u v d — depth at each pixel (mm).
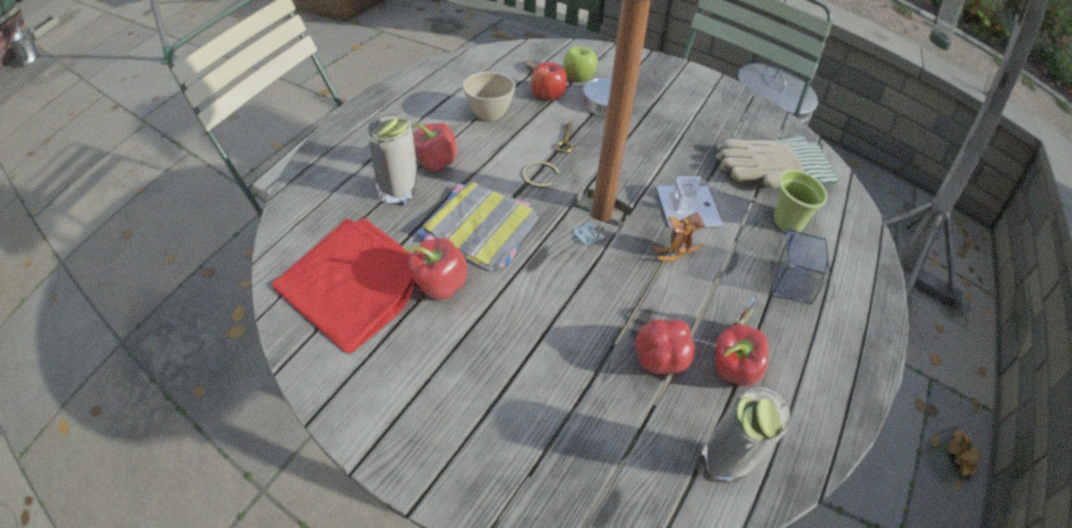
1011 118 1742
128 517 1202
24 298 1649
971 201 2096
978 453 1324
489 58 1337
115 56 2874
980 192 2040
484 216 971
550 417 749
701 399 769
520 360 807
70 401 1407
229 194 2046
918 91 1998
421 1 3143
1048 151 1615
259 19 1396
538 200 1019
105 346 1559
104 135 2319
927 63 1936
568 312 863
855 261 949
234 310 1696
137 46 2935
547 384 782
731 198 1043
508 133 1142
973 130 1396
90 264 1784
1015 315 1598
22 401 1369
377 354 803
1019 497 1077
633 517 657
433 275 819
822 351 820
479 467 699
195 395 1485
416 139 1029
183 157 2197
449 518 651
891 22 3342
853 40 2035
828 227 1004
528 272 912
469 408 754
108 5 3497
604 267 923
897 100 2088
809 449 711
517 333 836
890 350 818
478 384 779
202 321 1661
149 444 1361
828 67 2208
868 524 1262
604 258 935
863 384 778
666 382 1594
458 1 3148
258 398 1503
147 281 1751
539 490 680
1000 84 1231
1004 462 1261
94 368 1499
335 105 2429
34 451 1264
